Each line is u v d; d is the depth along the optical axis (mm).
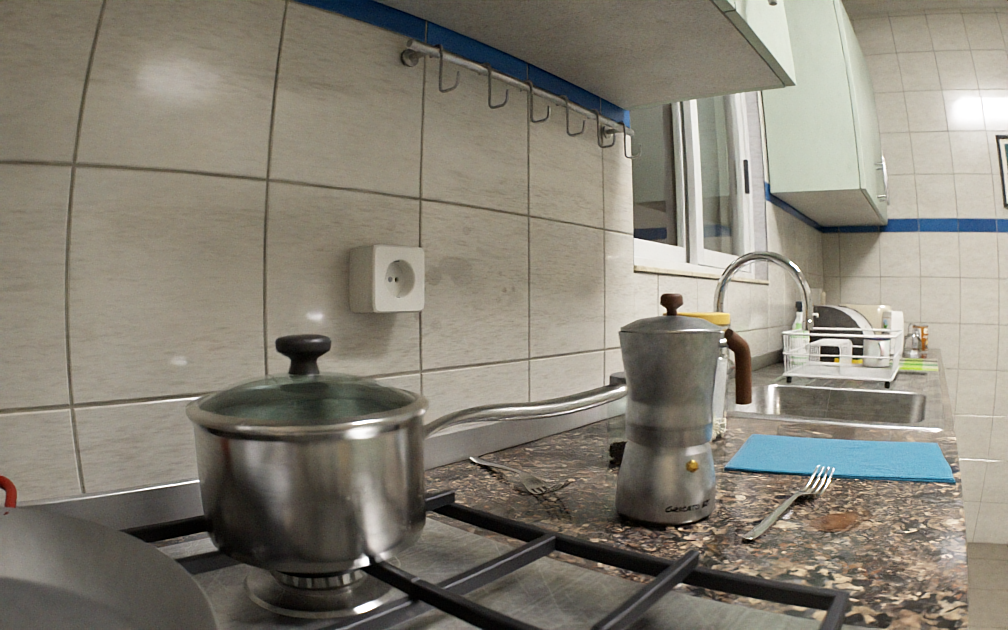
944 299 2161
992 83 1887
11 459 342
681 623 318
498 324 807
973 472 2053
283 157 551
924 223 2205
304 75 560
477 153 766
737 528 480
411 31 668
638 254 1279
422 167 696
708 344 498
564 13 664
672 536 475
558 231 907
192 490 466
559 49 781
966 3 1883
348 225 618
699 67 818
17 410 351
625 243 1064
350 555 310
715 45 730
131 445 435
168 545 407
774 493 565
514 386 836
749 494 570
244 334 528
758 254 1155
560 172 908
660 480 500
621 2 627
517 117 827
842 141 1626
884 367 1431
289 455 296
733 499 559
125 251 430
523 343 849
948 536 387
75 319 395
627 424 536
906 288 2282
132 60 412
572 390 945
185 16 446
